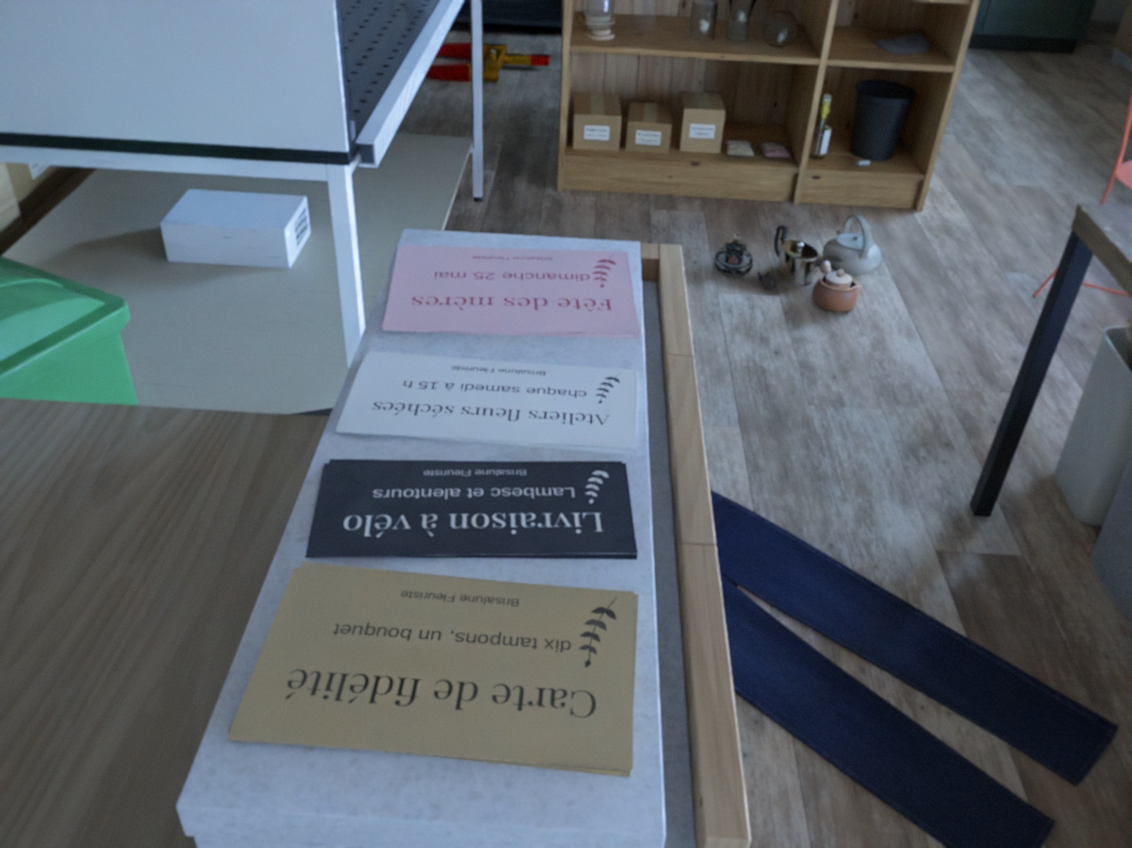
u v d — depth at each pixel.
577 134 3.654
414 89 1.939
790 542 2.208
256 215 2.663
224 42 1.475
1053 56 5.463
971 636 2.014
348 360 1.818
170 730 0.649
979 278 3.287
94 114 1.549
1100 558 2.155
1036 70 5.235
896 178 3.635
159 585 0.751
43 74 1.516
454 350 0.791
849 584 2.112
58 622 0.718
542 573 0.596
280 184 3.106
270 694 0.512
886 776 1.737
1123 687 1.925
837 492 2.364
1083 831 1.673
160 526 0.802
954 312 3.095
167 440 0.892
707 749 0.501
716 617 0.573
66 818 0.596
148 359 2.289
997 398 2.717
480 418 0.711
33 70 1.513
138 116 1.548
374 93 1.792
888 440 2.541
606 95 3.792
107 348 1.442
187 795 0.469
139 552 0.778
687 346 0.811
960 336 2.978
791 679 1.901
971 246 3.481
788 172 3.638
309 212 2.952
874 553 2.200
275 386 2.223
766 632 1.994
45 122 1.560
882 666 1.934
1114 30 5.893
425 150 3.382
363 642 0.541
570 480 0.660
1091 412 2.266
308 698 0.510
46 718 0.652
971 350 2.915
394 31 2.115
